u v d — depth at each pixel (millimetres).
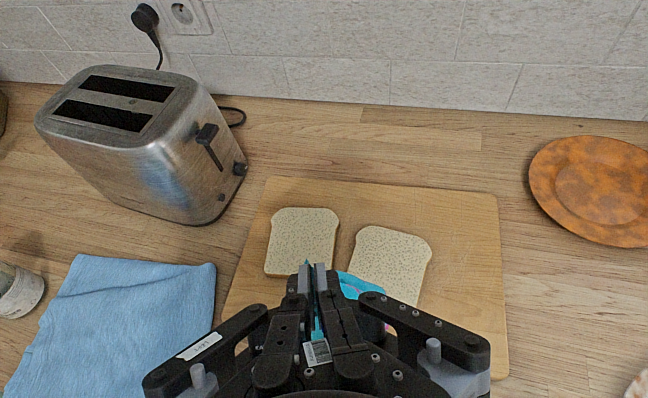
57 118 493
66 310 527
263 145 666
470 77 573
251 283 493
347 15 540
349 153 621
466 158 575
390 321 144
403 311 146
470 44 527
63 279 574
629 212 477
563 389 389
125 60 756
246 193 610
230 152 563
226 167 561
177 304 496
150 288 519
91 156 479
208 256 554
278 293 479
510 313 439
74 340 498
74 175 705
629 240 446
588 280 445
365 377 103
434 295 444
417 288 440
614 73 506
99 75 537
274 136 674
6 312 518
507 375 387
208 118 498
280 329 135
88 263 577
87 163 505
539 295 445
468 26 506
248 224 574
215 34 636
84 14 678
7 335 536
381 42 562
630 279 438
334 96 684
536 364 406
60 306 534
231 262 541
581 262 458
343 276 225
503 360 394
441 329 131
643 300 423
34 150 770
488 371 120
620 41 469
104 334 492
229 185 579
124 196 568
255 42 627
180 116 459
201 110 484
